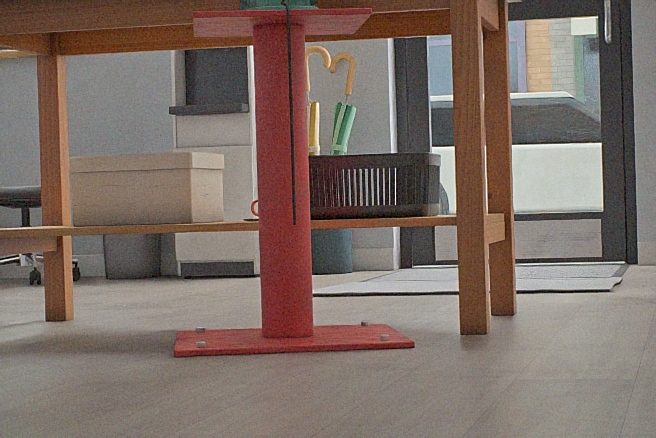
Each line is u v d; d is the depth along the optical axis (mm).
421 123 6262
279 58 3047
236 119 5900
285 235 3051
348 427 1905
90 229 3387
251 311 4030
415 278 5354
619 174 6087
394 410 2047
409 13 3687
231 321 3704
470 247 3139
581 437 1772
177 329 3512
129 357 2887
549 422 1896
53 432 1941
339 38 3727
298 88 3063
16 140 6514
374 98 6162
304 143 3075
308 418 1996
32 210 6503
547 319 3476
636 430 1812
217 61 6047
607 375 2369
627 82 6074
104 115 6423
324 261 5965
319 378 2446
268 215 3060
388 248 6148
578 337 3014
